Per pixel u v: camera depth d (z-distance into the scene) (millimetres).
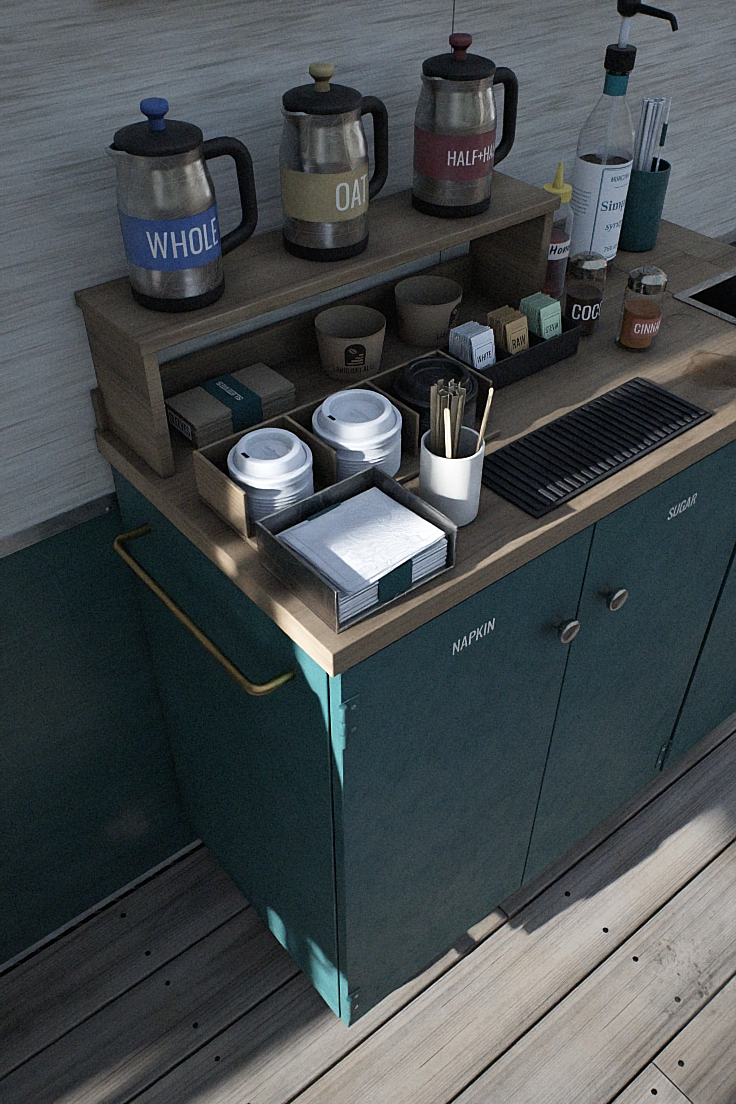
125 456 1065
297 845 1192
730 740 1900
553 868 1689
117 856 1581
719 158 1637
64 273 996
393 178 1207
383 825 1099
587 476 1034
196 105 992
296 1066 1441
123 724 1420
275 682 945
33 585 1180
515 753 1235
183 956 1567
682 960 1566
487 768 1203
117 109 942
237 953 1571
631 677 1360
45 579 1187
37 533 1141
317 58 1052
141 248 924
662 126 1494
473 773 1184
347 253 1053
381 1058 1451
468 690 1057
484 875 1400
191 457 1064
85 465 1137
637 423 1109
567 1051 1459
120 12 897
